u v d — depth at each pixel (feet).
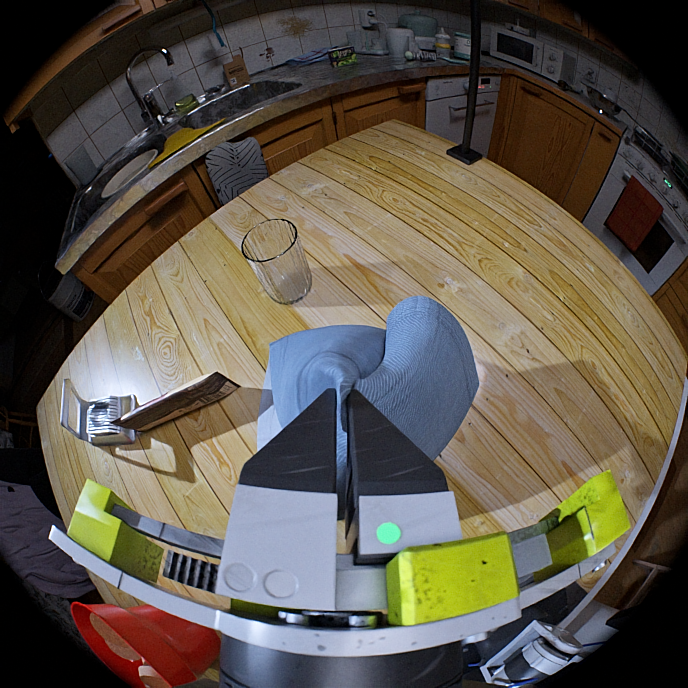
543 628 0.300
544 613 0.388
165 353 1.230
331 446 0.274
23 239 5.764
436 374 0.530
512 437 0.889
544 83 2.067
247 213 1.551
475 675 0.378
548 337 1.017
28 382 4.699
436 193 1.432
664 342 0.849
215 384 0.978
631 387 0.832
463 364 0.652
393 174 1.541
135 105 1.828
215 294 1.325
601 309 1.018
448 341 0.588
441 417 0.590
